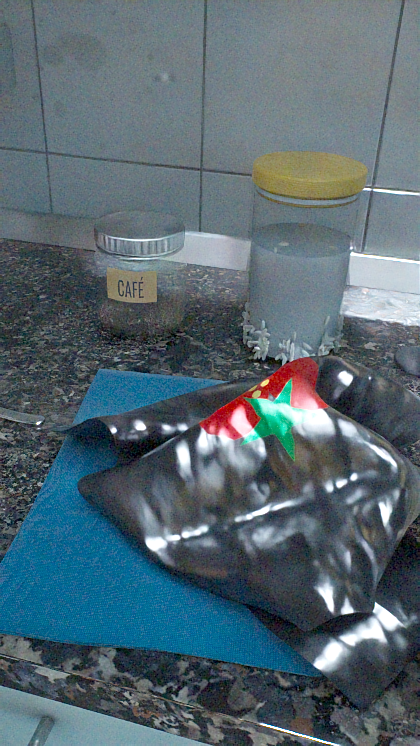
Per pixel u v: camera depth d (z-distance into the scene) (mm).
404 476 404
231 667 372
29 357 652
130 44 772
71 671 367
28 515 463
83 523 458
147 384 611
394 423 485
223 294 792
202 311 751
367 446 415
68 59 799
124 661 373
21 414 565
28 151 871
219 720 353
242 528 415
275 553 377
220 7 730
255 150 793
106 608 398
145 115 807
